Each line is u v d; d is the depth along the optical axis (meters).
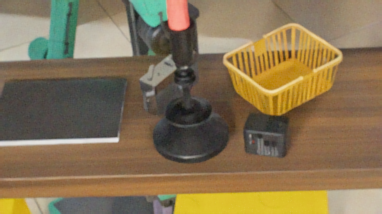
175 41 1.483
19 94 1.752
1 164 1.622
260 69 1.772
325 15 3.694
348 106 1.670
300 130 1.631
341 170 1.550
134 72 1.794
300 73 1.748
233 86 1.739
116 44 3.651
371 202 2.905
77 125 1.671
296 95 1.643
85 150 1.633
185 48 1.491
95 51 3.626
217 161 1.587
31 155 1.634
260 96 1.629
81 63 1.829
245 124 1.572
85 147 1.639
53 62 1.839
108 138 1.638
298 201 1.879
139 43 2.337
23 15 3.857
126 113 1.702
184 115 1.574
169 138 1.599
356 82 1.720
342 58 1.779
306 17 3.694
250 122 1.575
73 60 1.839
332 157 1.573
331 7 3.734
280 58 1.793
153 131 1.635
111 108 1.700
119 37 3.685
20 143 1.654
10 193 1.615
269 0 3.806
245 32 3.647
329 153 1.581
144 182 1.585
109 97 1.725
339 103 1.678
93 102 1.717
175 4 1.437
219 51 3.565
